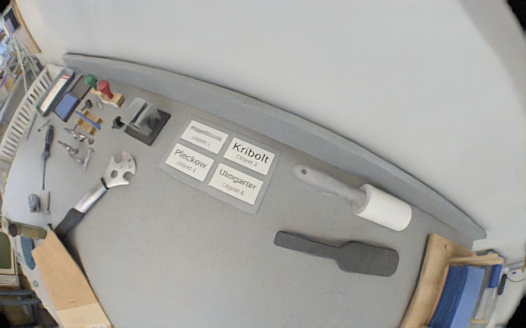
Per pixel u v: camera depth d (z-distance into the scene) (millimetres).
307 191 275
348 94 189
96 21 178
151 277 204
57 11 123
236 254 233
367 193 241
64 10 129
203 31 181
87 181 239
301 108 248
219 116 304
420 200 254
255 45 180
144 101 246
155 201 246
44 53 345
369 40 120
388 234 260
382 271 218
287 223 256
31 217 176
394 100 160
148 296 191
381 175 253
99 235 211
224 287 214
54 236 152
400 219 222
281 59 186
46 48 296
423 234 263
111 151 264
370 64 141
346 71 163
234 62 216
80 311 139
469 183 170
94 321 140
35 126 255
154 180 257
